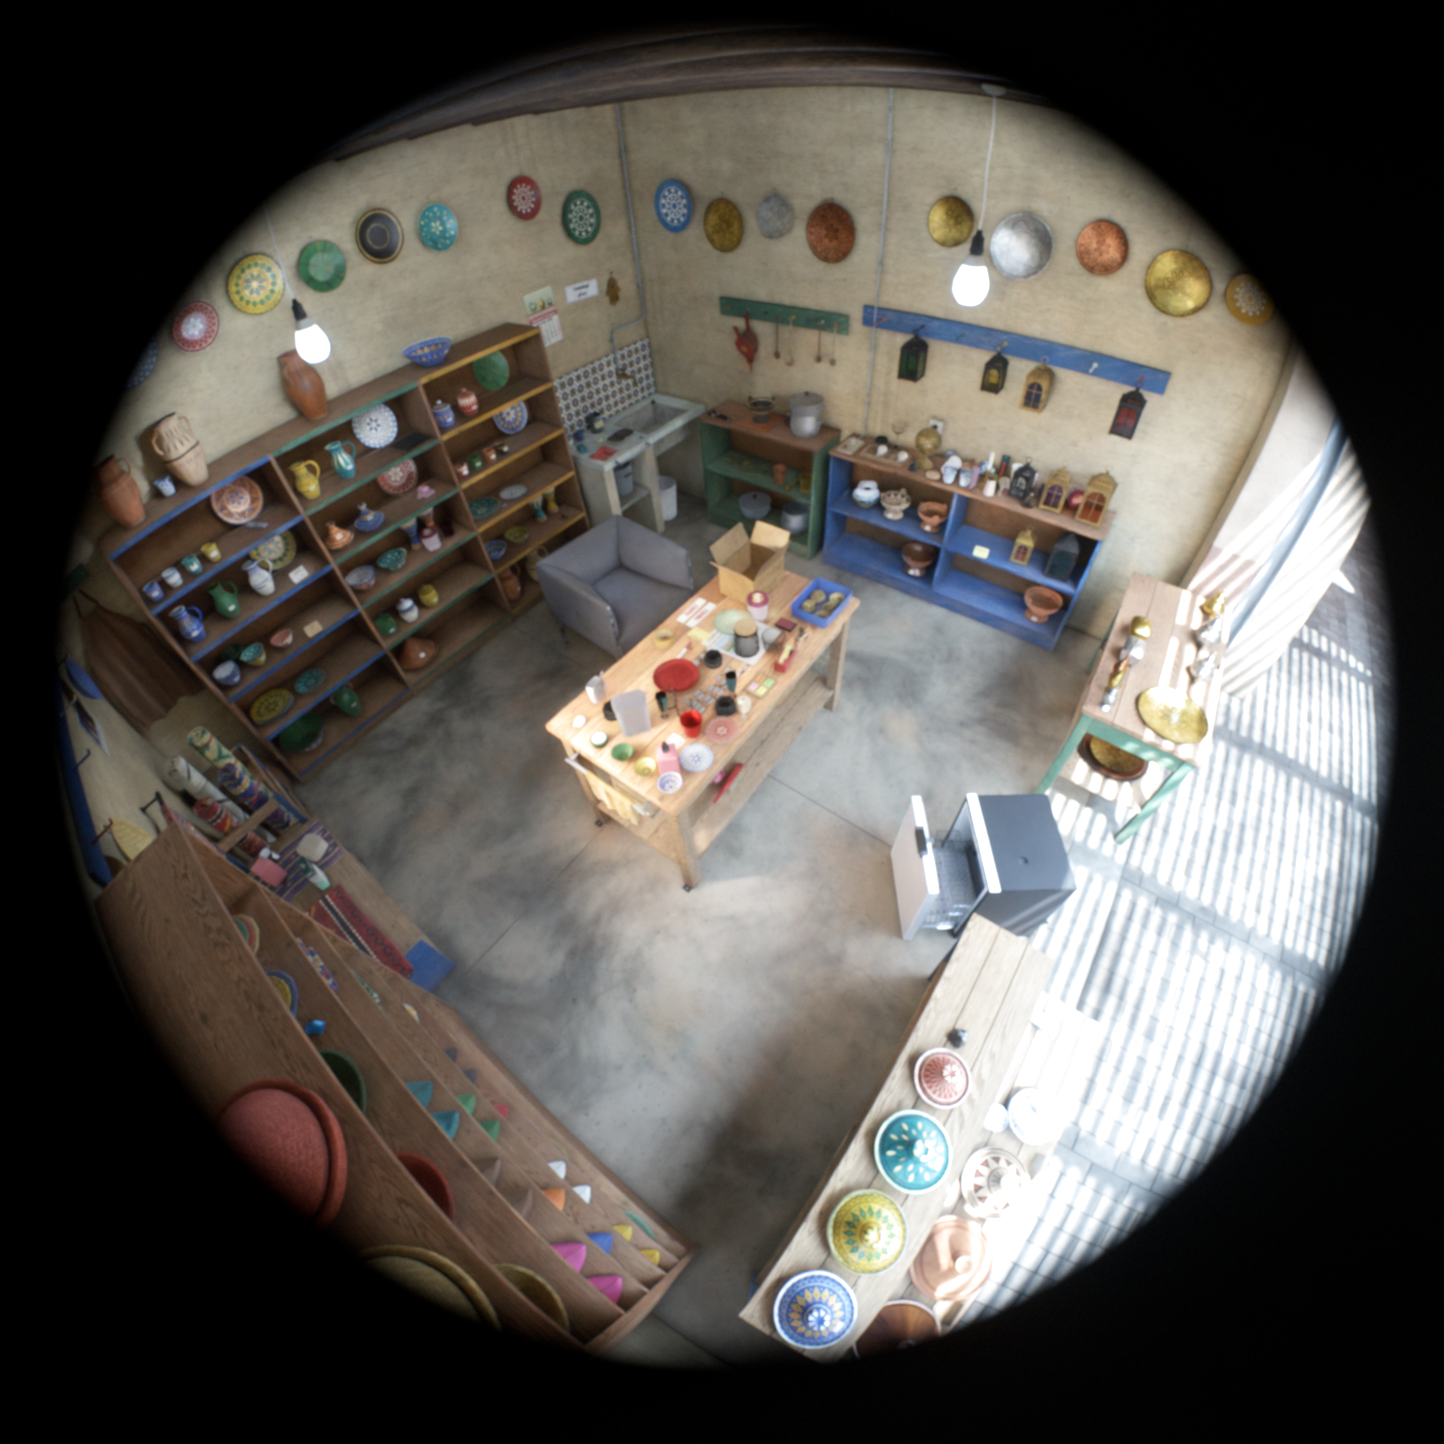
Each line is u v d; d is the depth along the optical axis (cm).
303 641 310.6
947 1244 148.4
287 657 303.2
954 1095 159.2
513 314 357.4
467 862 305.2
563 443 401.3
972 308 305.5
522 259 343.5
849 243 320.0
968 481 346.9
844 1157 155.8
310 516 311.6
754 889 287.6
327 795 337.7
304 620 323.0
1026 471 340.0
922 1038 175.7
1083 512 324.7
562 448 405.7
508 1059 241.3
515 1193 121.0
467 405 333.7
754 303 380.9
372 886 251.2
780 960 264.6
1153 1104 210.0
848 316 350.0
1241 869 272.7
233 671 285.7
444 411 323.4
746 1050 240.4
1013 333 299.9
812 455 436.1
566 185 340.3
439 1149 107.5
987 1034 175.7
